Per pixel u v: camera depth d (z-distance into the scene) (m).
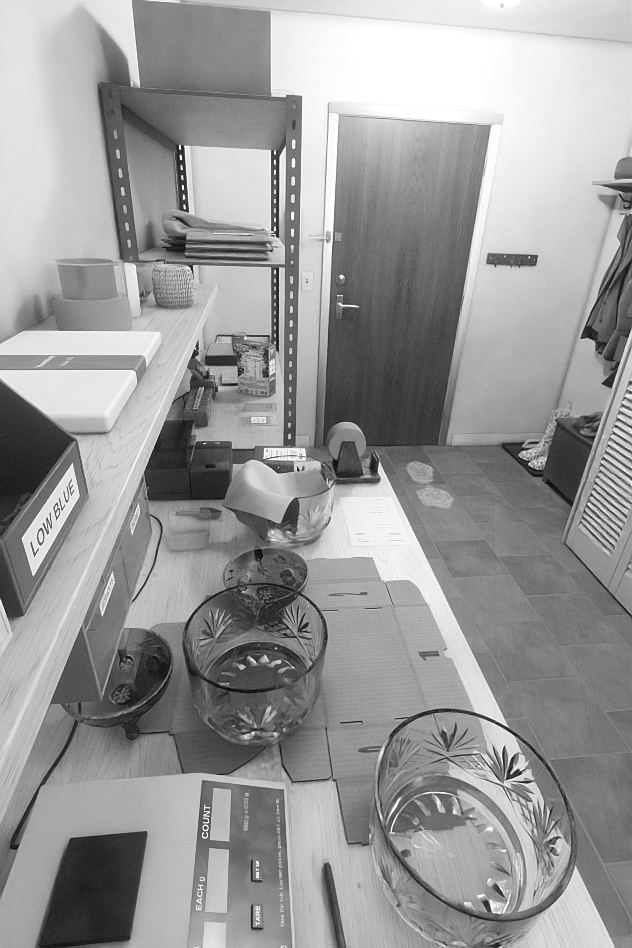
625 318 2.768
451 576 2.445
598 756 1.651
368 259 3.111
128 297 0.751
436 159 2.889
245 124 1.505
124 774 0.661
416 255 3.131
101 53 1.134
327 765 0.680
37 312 0.780
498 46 2.663
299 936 0.520
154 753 0.688
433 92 2.731
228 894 0.506
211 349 2.390
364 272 3.145
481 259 3.183
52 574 0.264
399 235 3.064
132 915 0.471
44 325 0.766
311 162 2.826
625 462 2.251
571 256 3.235
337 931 0.519
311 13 2.513
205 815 0.561
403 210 2.999
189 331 0.766
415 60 2.654
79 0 0.991
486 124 2.831
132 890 0.488
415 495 3.125
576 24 2.493
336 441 1.343
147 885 0.498
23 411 0.298
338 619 0.923
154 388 0.529
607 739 1.705
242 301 3.145
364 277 3.159
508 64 2.706
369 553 1.108
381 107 2.727
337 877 0.568
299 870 0.573
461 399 3.638
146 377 0.561
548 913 0.545
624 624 2.196
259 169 2.814
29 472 0.317
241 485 1.072
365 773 0.672
